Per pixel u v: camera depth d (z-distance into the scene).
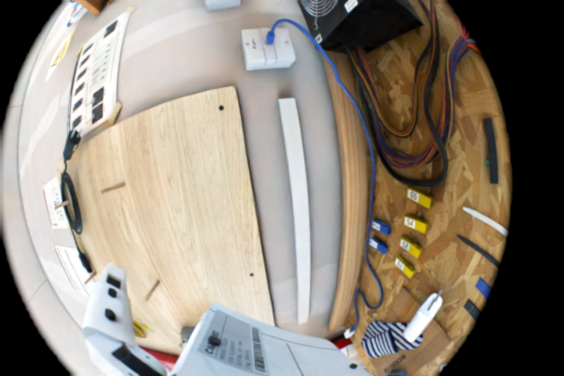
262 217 0.281
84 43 0.152
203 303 0.289
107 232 0.246
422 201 0.129
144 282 0.272
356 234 0.274
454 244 0.070
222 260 0.273
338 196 0.287
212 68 0.231
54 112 0.178
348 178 0.252
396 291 0.168
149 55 0.211
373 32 0.108
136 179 0.236
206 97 0.226
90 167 0.220
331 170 0.277
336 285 0.314
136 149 0.228
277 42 0.198
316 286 0.323
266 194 0.275
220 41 0.222
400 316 0.136
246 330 0.058
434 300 0.064
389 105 0.167
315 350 0.054
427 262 0.114
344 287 0.300
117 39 0.183
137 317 0.294
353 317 0.296
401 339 0.104
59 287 0.281
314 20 0.150
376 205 0.240
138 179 0.236
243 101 0.246
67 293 0.290
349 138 0.241
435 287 0.085
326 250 0.306
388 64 0.137
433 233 0.111
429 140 0.111
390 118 0.173
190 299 0.286
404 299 0.140
